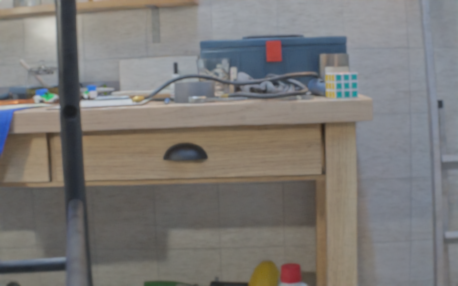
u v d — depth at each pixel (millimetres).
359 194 2279
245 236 2317
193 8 2258
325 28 2236
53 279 2377
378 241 2289
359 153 2267
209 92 1725
